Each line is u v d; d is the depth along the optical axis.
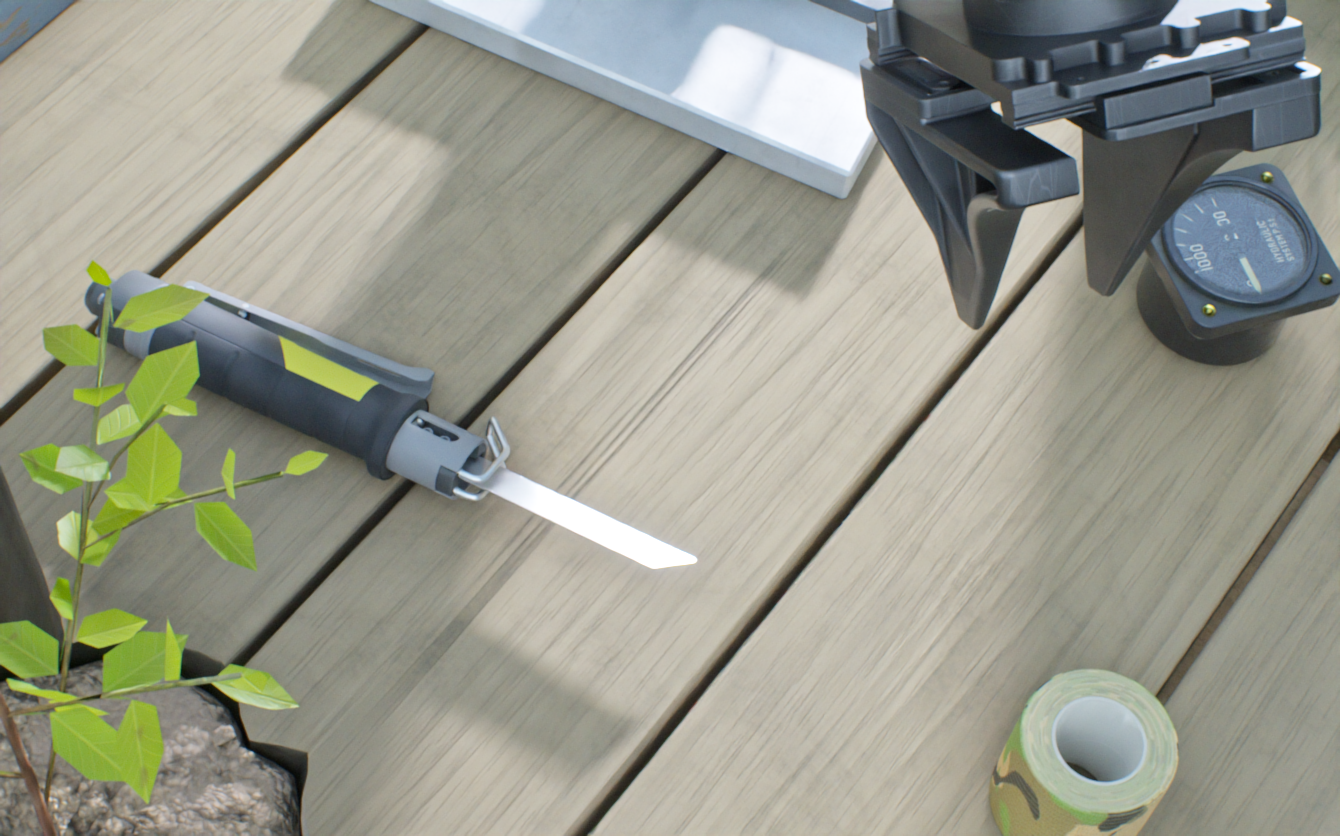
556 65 0.933
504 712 0.802
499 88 0.938
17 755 0.494
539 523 0.839
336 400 0.826
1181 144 0.646
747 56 0.933
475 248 0.898
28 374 0.853
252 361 0.832
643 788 0.792
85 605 0.809
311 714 0.795
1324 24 0.993
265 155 0.911
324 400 0.826
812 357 0.885
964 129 0.629
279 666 0.803
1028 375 0.890
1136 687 0.771
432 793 0.785
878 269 0.908
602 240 0.905
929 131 0.634
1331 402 0.896
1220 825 0.803
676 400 0.870
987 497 0.862
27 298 0.868
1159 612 0.844
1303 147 0.958
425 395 0.860
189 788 0.575
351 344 0.871
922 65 0.666
